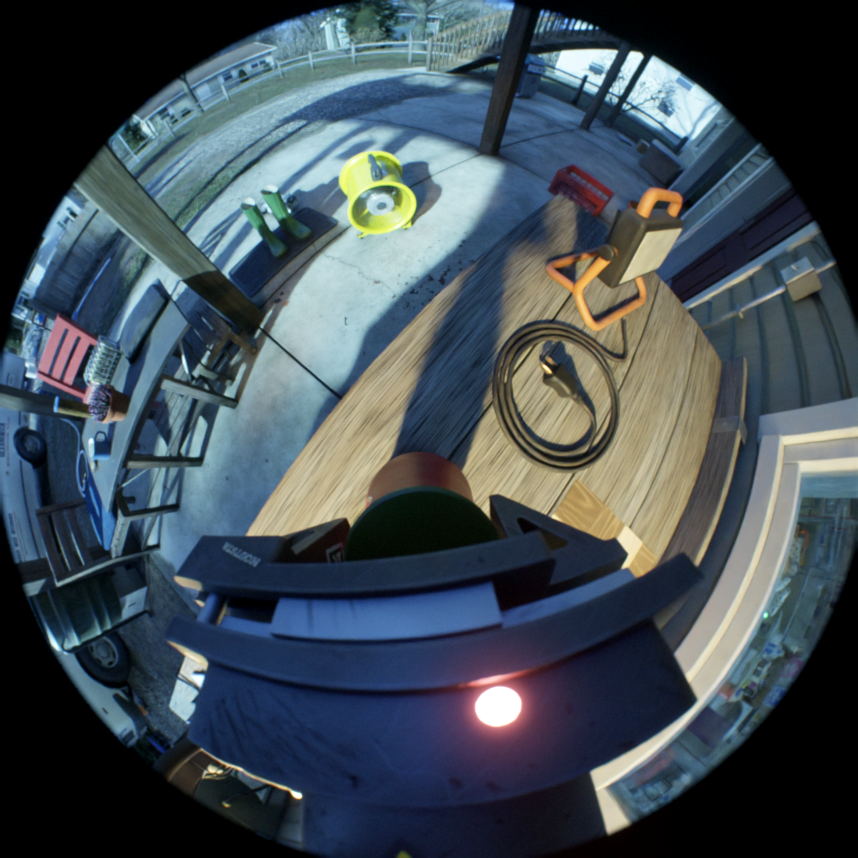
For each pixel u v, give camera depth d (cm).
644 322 32.9
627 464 30.3
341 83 166.5
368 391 29.0
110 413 42.0
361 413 28.7
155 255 40.1
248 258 117.3
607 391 31.0
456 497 8.1
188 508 103.2
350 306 118.4
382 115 143.2
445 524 7.8
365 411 28.8
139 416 53.2
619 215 16.8
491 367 30.1
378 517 7.8
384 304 119.5
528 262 32.1
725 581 17.2
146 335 52.7
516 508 8.7
